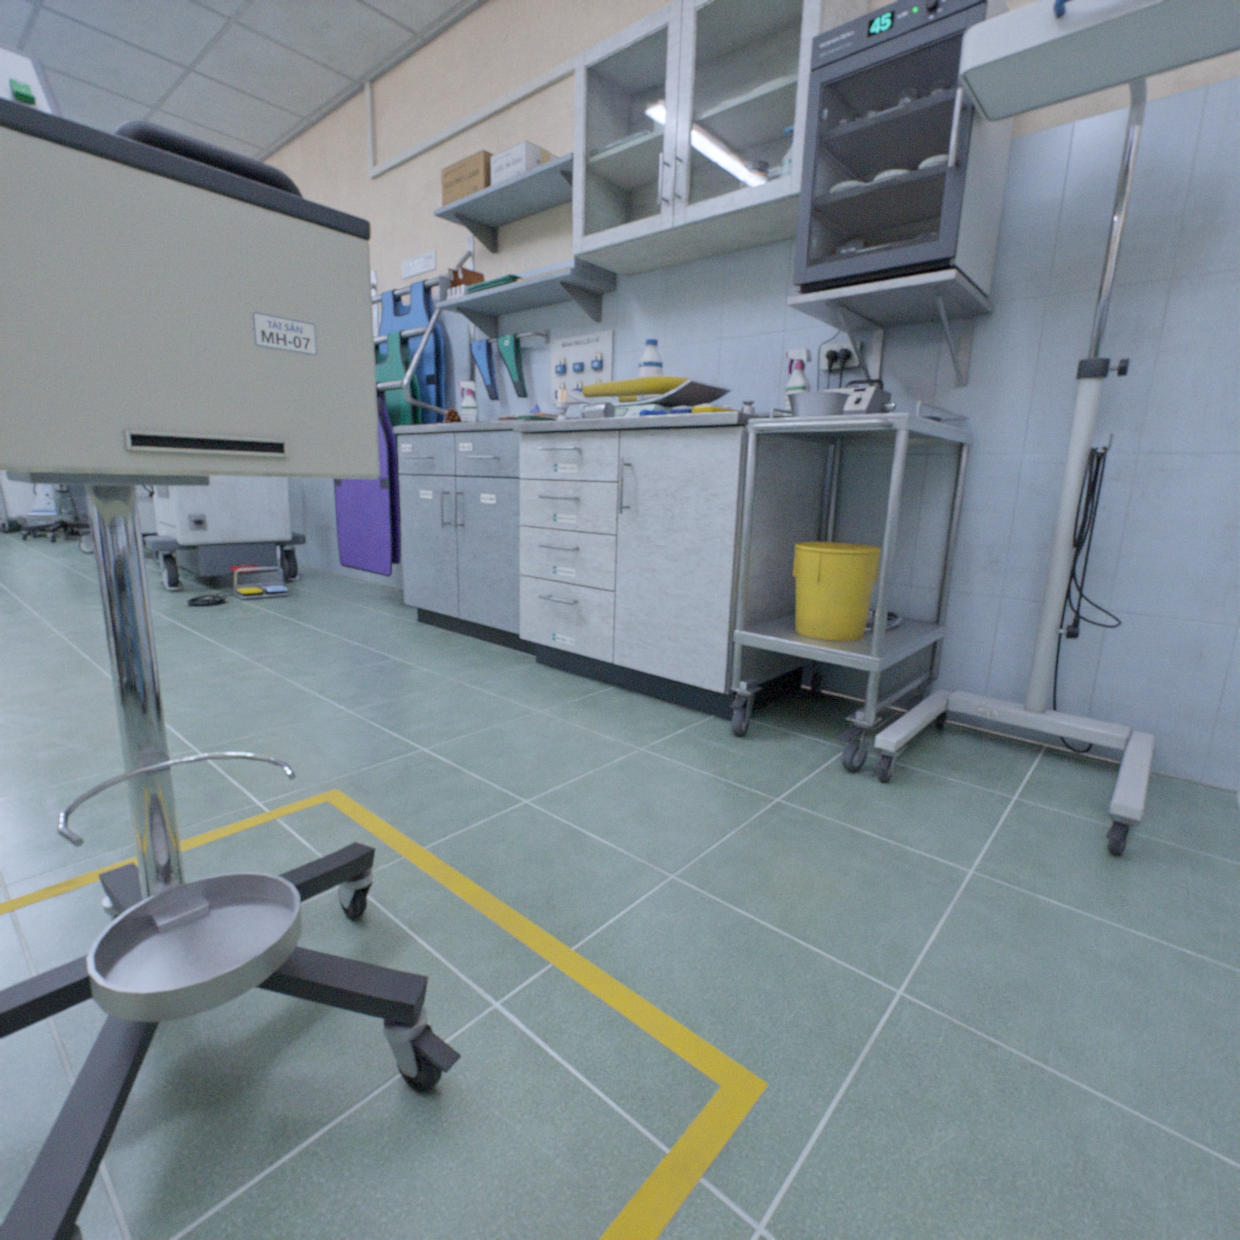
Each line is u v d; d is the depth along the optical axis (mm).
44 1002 694
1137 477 1623
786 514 1972
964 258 1541
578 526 2151
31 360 476
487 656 2562
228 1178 651
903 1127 724
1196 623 1589
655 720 1932
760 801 1458
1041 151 1658
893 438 1976
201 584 3944
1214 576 1555
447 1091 750
